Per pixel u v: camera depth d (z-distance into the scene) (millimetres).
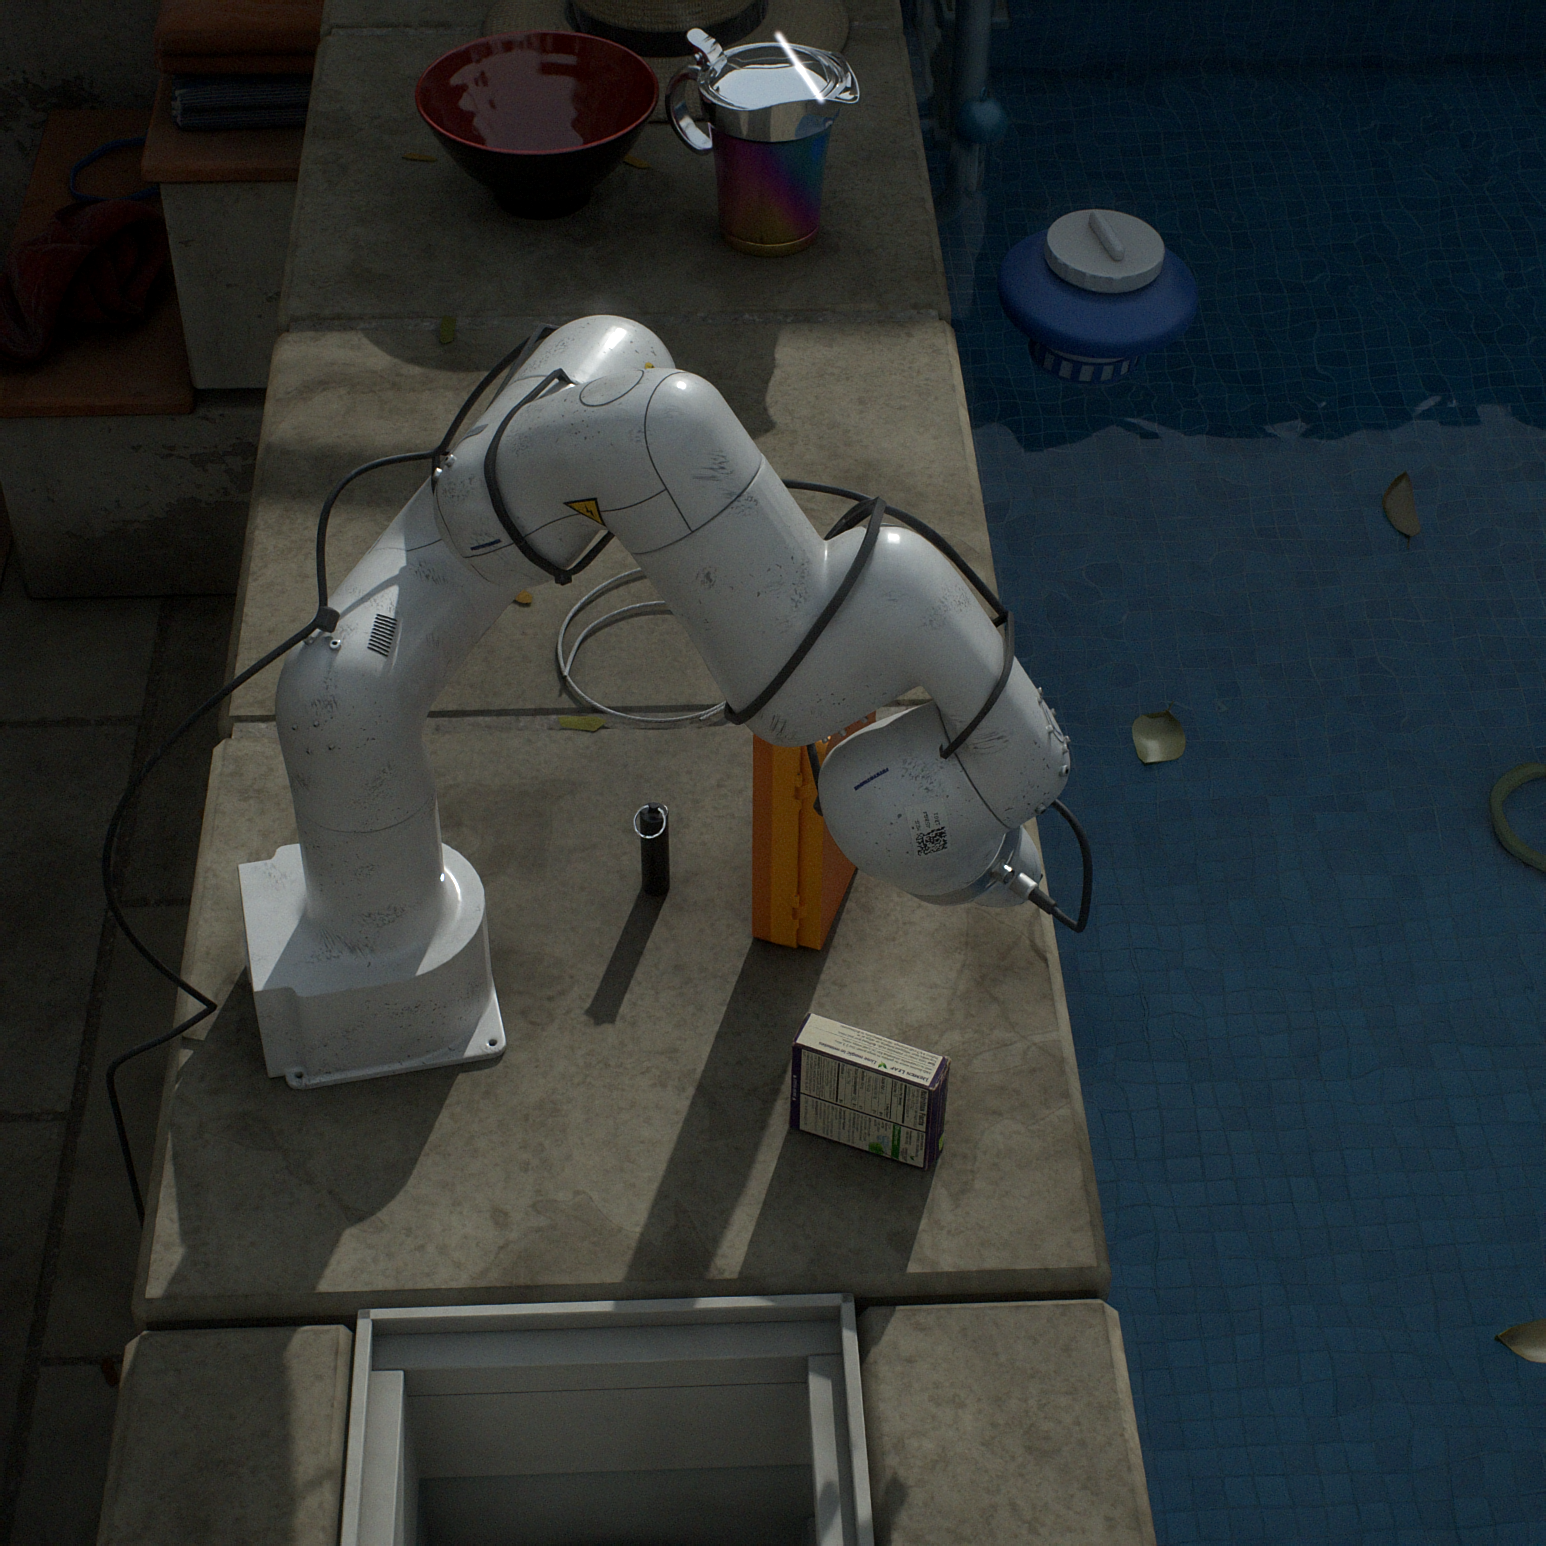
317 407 2086
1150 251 2365
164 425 3147
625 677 1866
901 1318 1487
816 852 1619
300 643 1465
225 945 1680
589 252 2245
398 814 1505
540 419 1285
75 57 3551
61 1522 2407
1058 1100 1599
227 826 1755
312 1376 1456
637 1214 1535
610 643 1891
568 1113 1587
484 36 2493
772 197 2199
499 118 2317
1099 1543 1389
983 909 1710
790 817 1602
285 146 2933
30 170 3659
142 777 1465
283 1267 1506
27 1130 2724
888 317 2188
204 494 3217
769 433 2069
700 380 1273
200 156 2917
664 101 2404
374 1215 1532
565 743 1815
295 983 1556
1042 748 1332
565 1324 1492
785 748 1566
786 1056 1621
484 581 1517
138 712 3173
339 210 2286
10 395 3110
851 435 2068
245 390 3165
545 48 2315
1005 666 1312
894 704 1852
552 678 1864
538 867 1732
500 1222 1530
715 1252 1517
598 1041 1627
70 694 3195
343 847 1513
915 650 1293
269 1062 1594
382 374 2118
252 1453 1421
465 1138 1573
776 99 2141
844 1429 1452
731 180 2201
